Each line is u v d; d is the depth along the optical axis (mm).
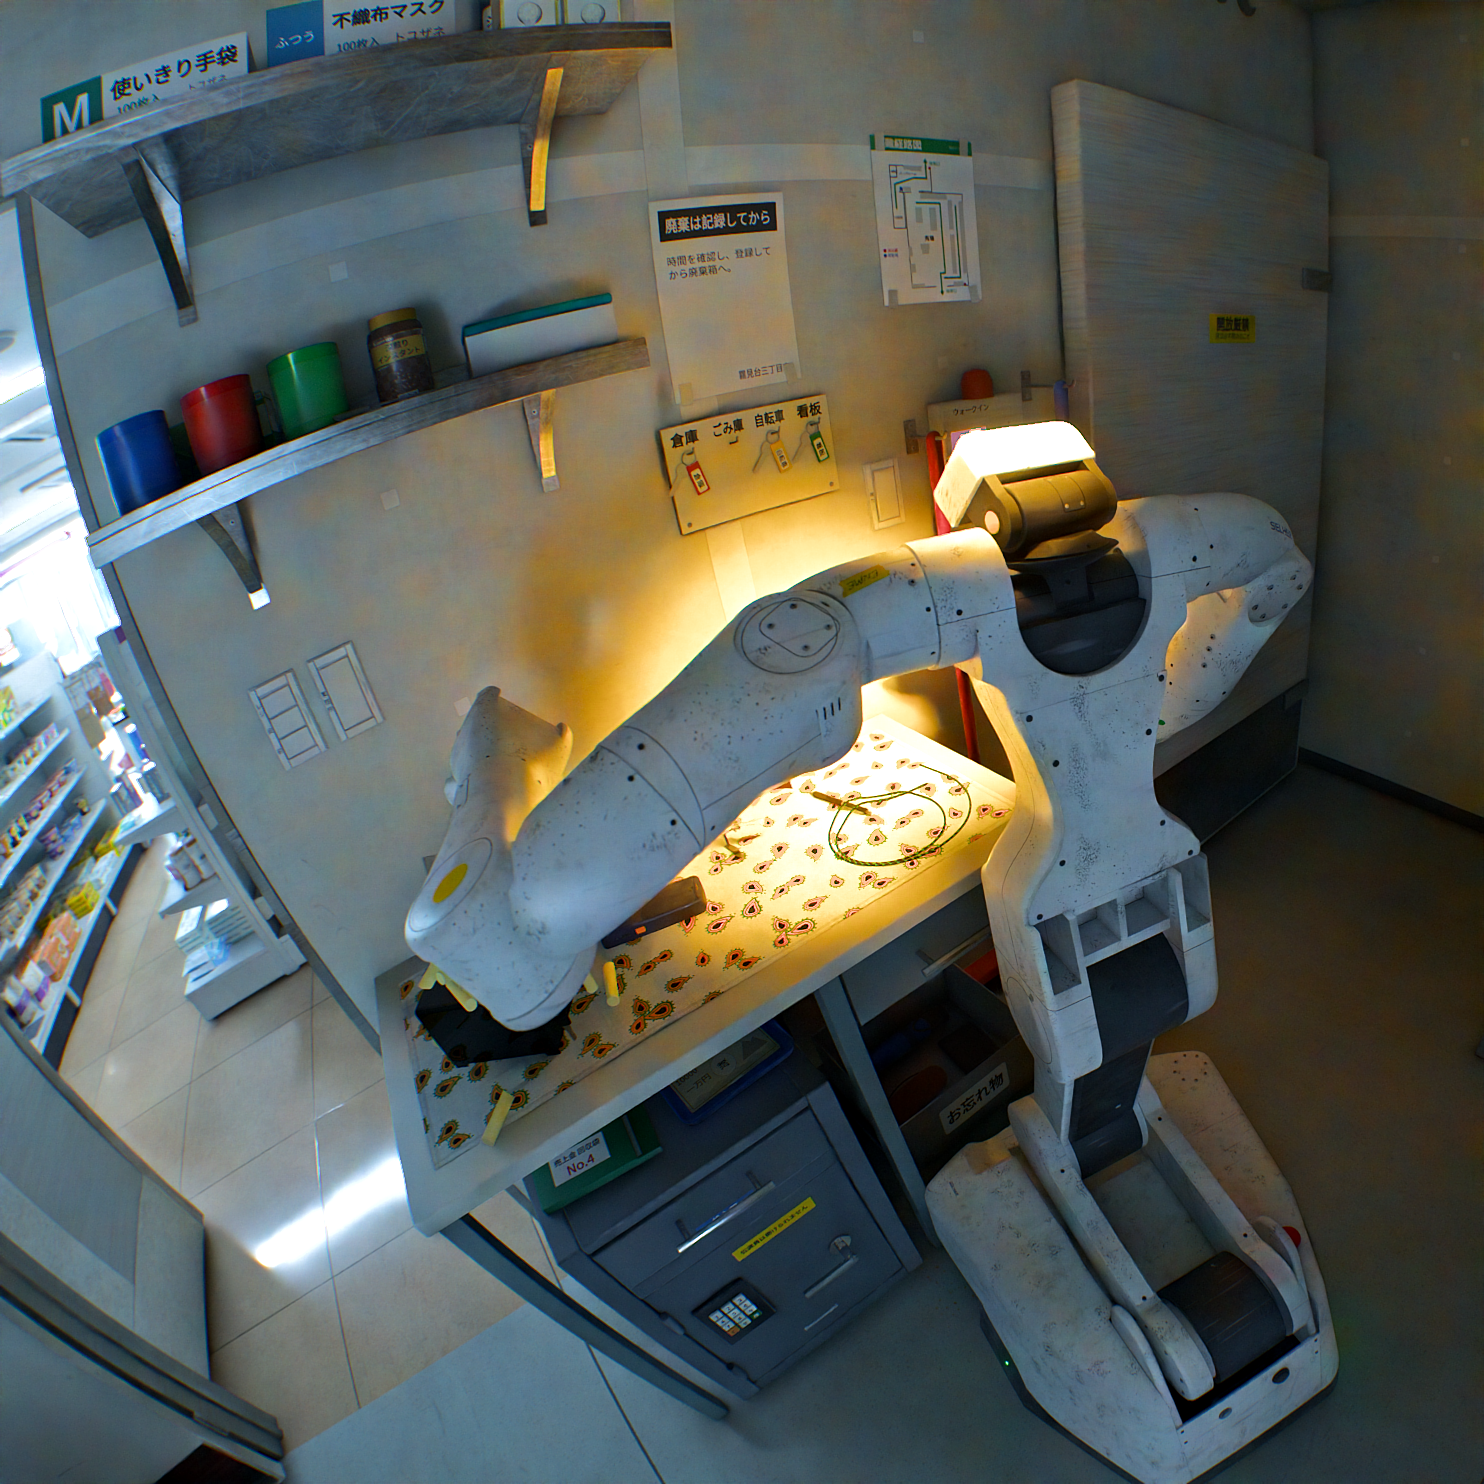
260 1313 922
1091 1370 857
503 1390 975
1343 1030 1773
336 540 648
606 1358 1082
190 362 424
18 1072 593
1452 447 1921
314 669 669
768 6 726
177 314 387
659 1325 858
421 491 714
